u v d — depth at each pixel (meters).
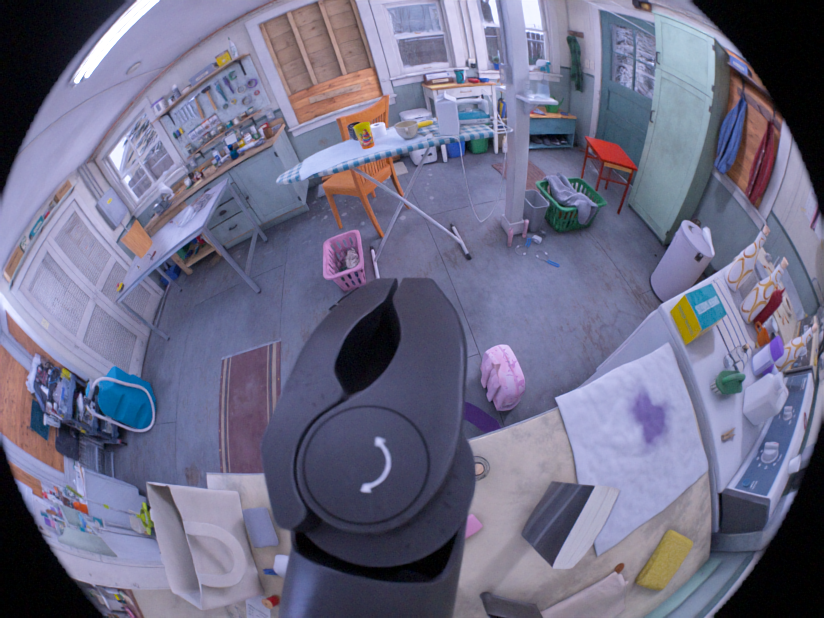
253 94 1.629
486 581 0.284
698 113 0.496
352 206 2.377
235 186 1.951
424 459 0.068
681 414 0.327
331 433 0.076
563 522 0.222
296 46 1.384
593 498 0.204
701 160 0.738
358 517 0.057
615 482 0.317
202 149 1.886
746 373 0.261
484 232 1.895
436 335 0.100
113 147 1.135
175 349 1.968
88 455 1.086
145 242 1.532
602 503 0.197
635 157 1.707
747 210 0.552
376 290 0.134
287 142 2.149
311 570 0.052
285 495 0.061
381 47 1.574
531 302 1.539
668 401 0.352
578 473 0.348
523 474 0.379
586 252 1.646
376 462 0.068
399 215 2.165
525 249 1.750
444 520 0.064
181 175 1.986
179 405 1.633
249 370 1.667
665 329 0.443
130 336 1.874
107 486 0.776
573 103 2.134
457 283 1.707
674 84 0.527
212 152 1.827
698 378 0.334
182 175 1.993
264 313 1.909
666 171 1.141
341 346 0.102
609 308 1.403
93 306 1.318
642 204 1.596
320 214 2.425
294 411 0.082
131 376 1.550
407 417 0.078
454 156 2.543
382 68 1.783
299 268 2.077
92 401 1.184
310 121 2.087
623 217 1.760
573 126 2.174
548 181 1.679
